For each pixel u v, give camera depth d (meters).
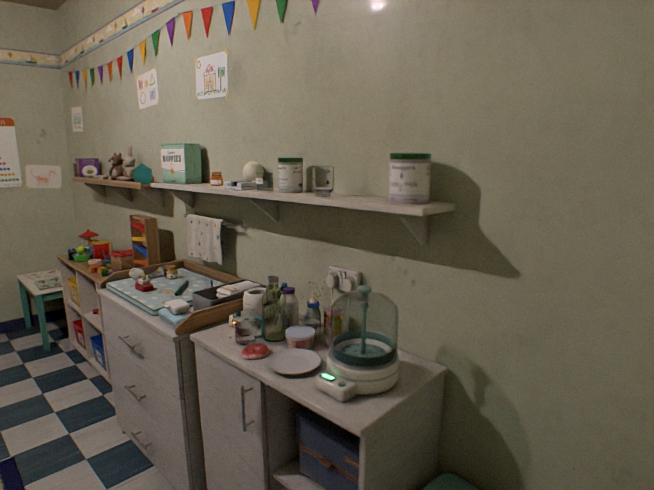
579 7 0.989
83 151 3.595
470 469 1.401
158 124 2.556
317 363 1.382
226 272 2.265
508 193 1.184
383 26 1.377
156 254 2.551
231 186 1.834
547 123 1.085
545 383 1.188
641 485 1.044
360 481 1.136
